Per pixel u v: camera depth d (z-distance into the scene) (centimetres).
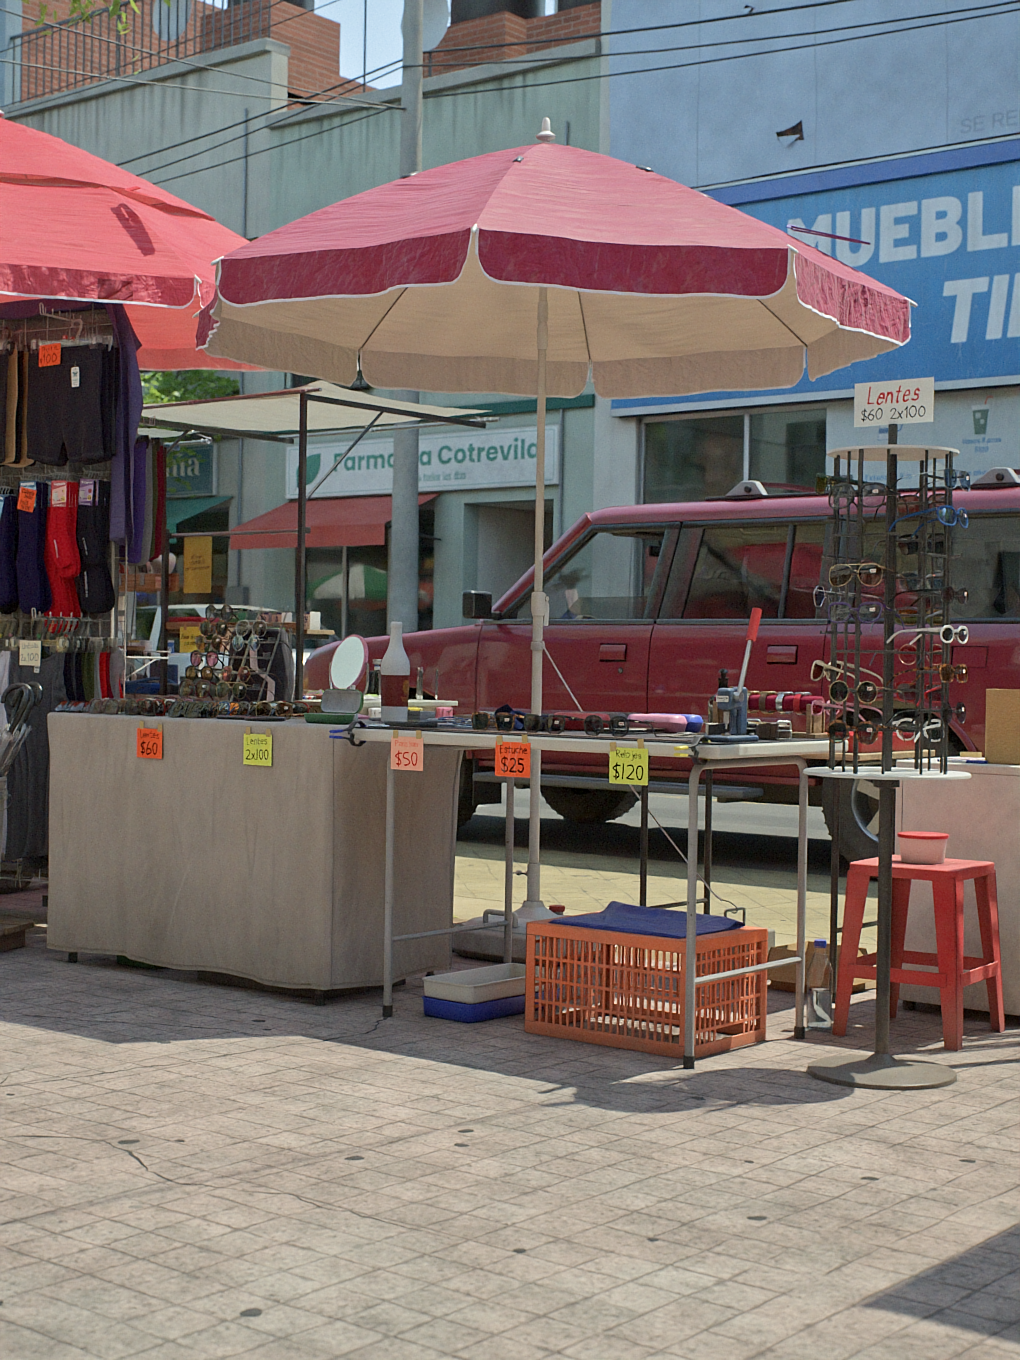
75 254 648.0
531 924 493.9
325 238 549.4
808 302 537.3
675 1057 466.2
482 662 991.8
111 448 651.3
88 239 658.1
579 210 539.6
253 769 540.2
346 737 510.7
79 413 646.8
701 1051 467.9
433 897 556.3
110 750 578.3
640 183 568.3
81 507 654.0
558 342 723.4
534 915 618.5
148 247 660.2
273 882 535.1
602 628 948.4
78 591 665.5
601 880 843.8
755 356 698.2
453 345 716.6
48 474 671.9
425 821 552.2
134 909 571.1
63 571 652.2
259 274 551.3
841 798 864.8
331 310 679.3
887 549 438.0
